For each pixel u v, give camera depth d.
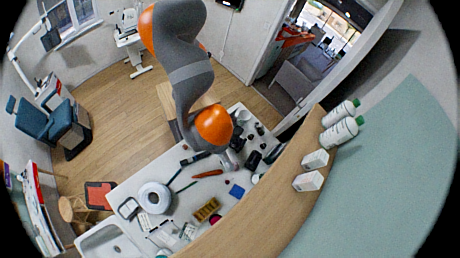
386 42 0.371
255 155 0.770
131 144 1.387
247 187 0.684
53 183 0.561
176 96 0.352
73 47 0.974
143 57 2.194
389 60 0.303
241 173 0.721
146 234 0.419
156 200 0.538
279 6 1.139
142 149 1.401
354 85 0.671
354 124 0.276
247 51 1.905
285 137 1.627
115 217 0.416
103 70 1.820
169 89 1.001
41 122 0.461
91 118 1.346
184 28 0.319
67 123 0.748
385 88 0.287
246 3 1.385
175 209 0.541
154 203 0.526
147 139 1.480
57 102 0.812
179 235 0.468
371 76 0.465
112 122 1.438
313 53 4.492
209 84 0.360
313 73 2.019
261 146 0.821
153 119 1.633
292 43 2.159
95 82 1.648
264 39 1.579
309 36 2.737
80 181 0.879
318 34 4.743
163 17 0.259
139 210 0.480
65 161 0.874
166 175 0.621
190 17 0.292
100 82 1.678
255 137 0.861
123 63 2.012
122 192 0.497
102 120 1.398
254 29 1.584
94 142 1.214
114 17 1.290
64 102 0.811
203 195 0.614
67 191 0.691
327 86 0.600
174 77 0.324
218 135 0.373
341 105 0.360
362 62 0.738
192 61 0.311
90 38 1.179
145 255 0.351
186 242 0.455
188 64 0.309
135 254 0.389
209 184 0.652
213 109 0.382
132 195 0.509
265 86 2.458
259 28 1.523
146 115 1.634
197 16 0.303
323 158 0.277
